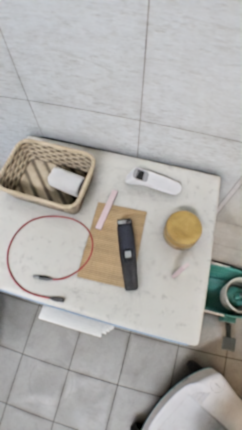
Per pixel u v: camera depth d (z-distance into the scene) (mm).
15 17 431
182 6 353
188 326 539
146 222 637
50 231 630
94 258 597
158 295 566
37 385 1382
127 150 721
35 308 1559
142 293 568
